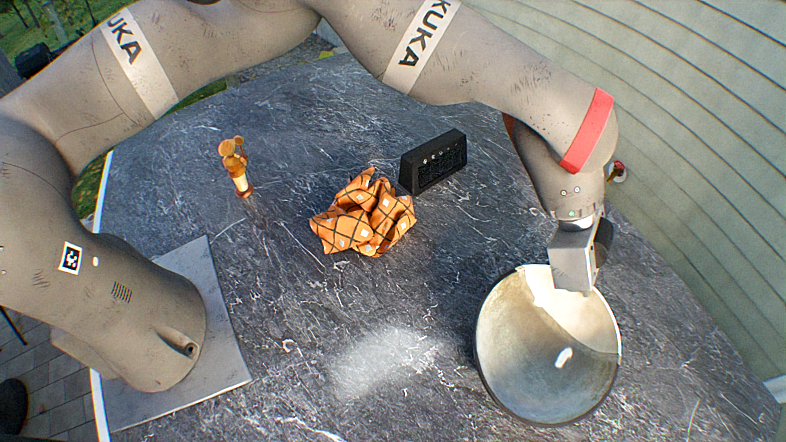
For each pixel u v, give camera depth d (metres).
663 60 0.790
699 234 0.899
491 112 0.896
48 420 0.778
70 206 0.216
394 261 0.573
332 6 0.269
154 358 0.353
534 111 0.283
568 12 1.049
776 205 0.559
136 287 0.329
